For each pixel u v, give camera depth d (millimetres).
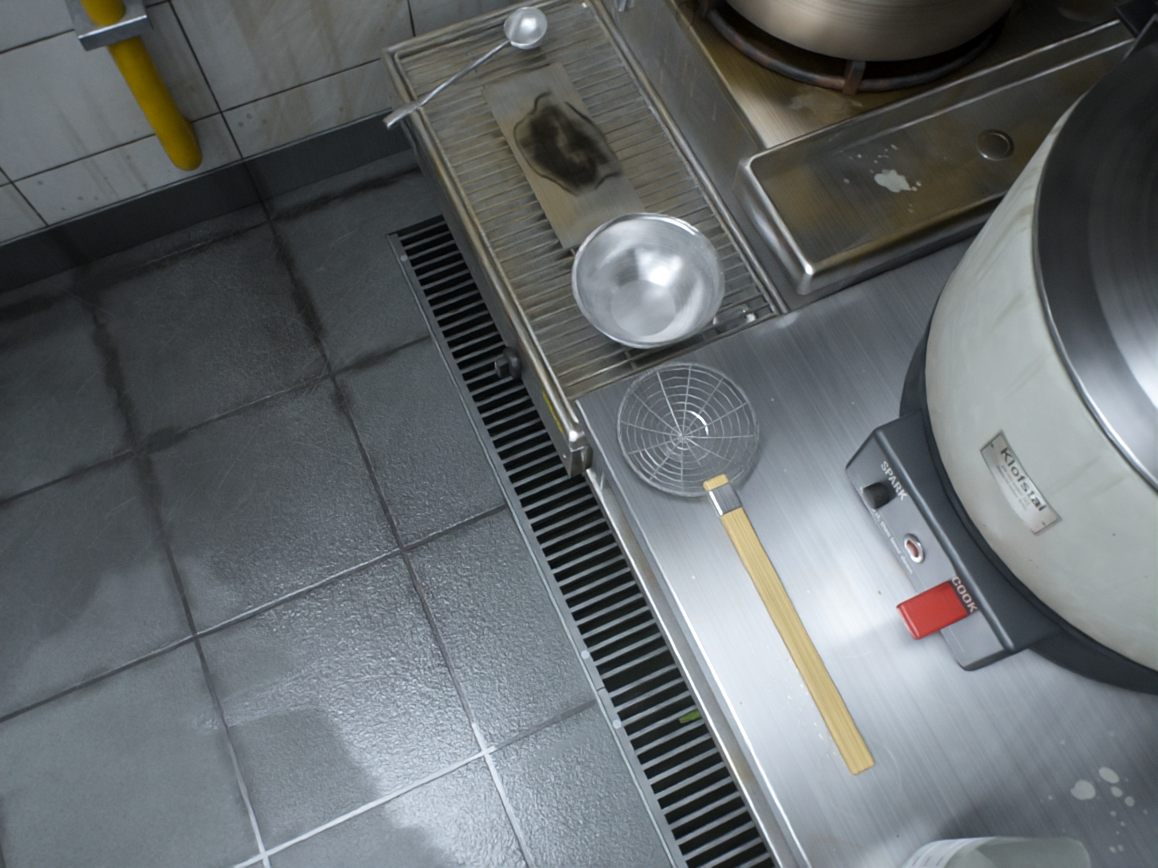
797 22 1052
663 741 1266
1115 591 692
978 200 1028
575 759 1257
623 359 1192
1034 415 670
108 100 1289
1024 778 872
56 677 1288
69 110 1277
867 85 1107
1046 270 650
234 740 1261
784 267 1038
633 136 1317
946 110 1119
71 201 1412
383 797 1237
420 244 1543
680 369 1019
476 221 1235
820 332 1037
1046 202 670
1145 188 659
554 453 1413
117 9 1082
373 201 1570
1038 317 653
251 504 1379
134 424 1423
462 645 1309
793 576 938
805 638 899
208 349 1469
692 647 935
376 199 1572
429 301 1511
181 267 1522
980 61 1137
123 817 1225
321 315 1493
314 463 1403
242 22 1272
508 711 1278
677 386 991
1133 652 744
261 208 1563
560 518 1498
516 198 1249
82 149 1340
